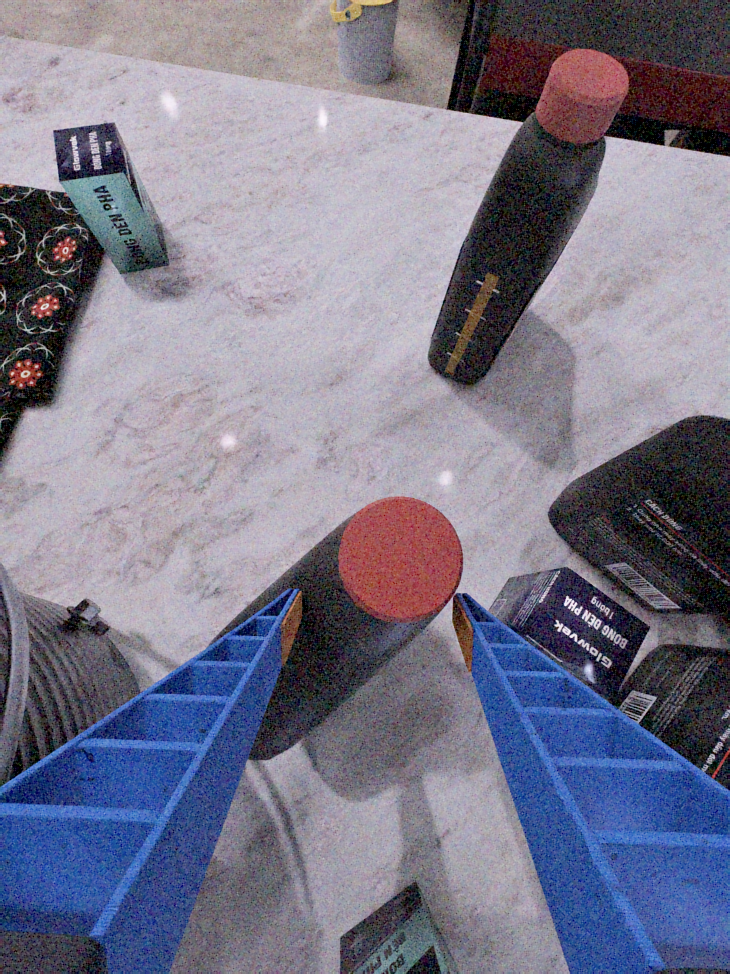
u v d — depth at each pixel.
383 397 0.396
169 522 0.350
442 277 0.442
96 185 0.339
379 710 0.316
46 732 0.174
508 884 0.289
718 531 0.230
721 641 0.346
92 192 0.343
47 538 0.340
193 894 0.065
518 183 0.228
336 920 0.278
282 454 0.373
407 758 0.308
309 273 0.434
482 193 0.482
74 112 0.483
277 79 1.762
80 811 0.059
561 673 0.096
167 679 0.091
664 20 0.574
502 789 0.306
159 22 1.828
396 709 0.317
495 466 0.381
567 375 0.415
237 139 0.485
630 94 0.557
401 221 0.462
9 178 0.449
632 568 0.313
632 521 0.275
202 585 0.336
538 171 0.219
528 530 0.365
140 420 0.375
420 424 0.390
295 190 0.467
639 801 0.069
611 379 0.416
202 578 0.338
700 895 0.056
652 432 0.401
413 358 0.411
